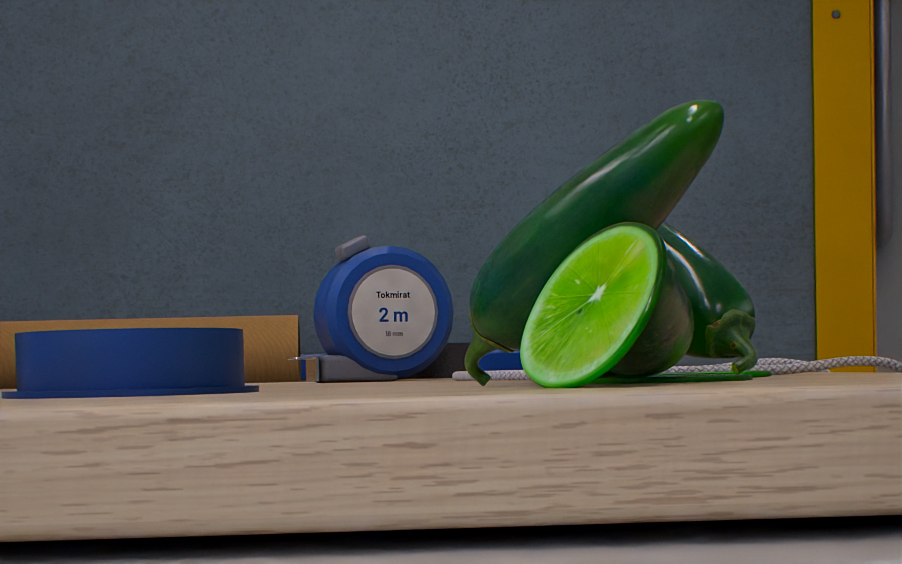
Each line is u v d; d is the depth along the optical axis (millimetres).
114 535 334
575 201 441
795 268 1305
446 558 327
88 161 1265
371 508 336
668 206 444
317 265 1280
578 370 396
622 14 1286
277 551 347
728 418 340
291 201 1277
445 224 1285
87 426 331
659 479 339
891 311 1479
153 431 332
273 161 1274
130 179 1268
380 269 763
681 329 436
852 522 379
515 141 1286
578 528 380
